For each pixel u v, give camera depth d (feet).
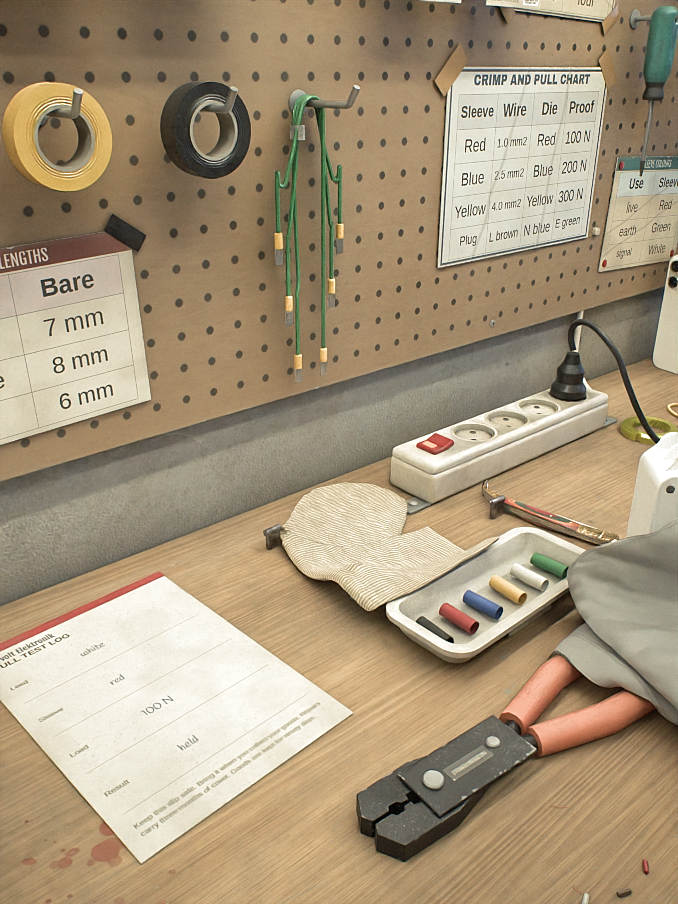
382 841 1.323
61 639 1.821
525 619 1.799
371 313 2.385
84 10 1.605
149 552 2.155
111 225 1.775
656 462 1.832
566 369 2.773
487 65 2.365
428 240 2.441
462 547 2.187
